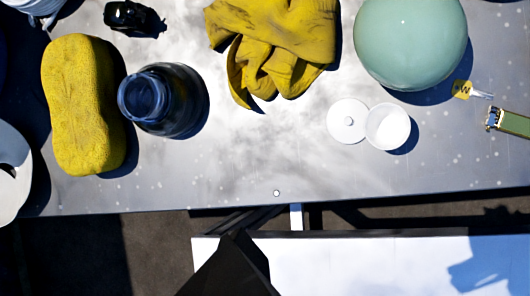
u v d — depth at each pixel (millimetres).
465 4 440
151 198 562
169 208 557
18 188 615
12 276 1592
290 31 435
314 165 502
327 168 499
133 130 558
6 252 1578
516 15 428
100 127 507
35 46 587
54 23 574
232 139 524
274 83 481
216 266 59
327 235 553
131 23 496
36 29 583
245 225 707
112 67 540
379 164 484
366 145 485
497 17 433
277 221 1344
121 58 551
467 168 460
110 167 535
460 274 502
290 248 553
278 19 433
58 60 510
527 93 435
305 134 501
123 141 545
